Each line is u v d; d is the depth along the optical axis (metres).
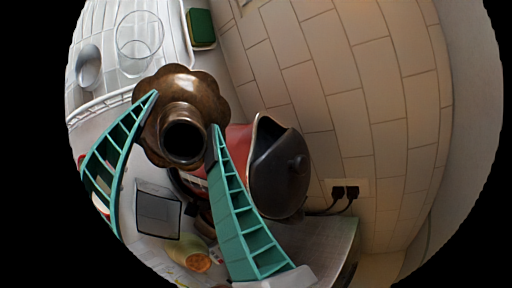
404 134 0.236
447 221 0.085
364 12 0.216
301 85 0.317
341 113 0.292
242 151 0.148
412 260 0.122
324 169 0.351
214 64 0.366
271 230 0.343
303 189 0.179
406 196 0.254
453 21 0.106
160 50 0.248
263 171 0.136
